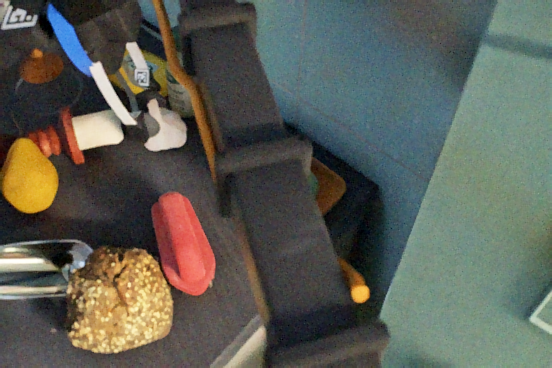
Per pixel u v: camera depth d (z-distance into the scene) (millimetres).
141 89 904
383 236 935
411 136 760
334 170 870
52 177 791
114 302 701
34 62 934
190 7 453
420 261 622
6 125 889
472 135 473
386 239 935
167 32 483
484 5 585
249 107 403
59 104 913
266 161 374
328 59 770
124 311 701
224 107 402
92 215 817
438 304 652
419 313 687
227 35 436
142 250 755
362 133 816
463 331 655
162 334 722
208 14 437
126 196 835
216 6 454
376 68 726
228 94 408
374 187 858
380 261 984
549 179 455
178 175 855
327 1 710
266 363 307
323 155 882
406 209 857
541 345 588
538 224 490
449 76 664
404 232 894
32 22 665
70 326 703
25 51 966
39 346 723
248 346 808
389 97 742
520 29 392
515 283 554
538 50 394
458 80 660
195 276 729
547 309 549
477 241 549
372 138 809
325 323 325
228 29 439
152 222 815
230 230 813
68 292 719
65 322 739
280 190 368
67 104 914
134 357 721
